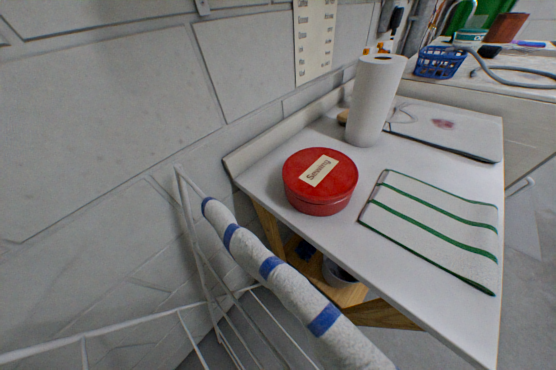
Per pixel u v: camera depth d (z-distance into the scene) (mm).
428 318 227
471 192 362
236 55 331
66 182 228
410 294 250
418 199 358
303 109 573
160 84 262
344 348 102
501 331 763
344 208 370
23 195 201
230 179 487
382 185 392
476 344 202
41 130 190
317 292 131
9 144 176
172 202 383
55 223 240
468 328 214
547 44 943
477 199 348
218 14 277
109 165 260
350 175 345
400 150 484
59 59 177
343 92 721
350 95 791
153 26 225
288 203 395
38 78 171
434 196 357
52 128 196
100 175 256
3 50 149
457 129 515
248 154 467
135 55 224
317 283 886
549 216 1120
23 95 169
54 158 209
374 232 325
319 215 356
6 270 216
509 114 561
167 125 299
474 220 307
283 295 133
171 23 238
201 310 716
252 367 785
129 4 197
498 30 994
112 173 267
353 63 715
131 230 334
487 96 575
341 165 368
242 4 293
